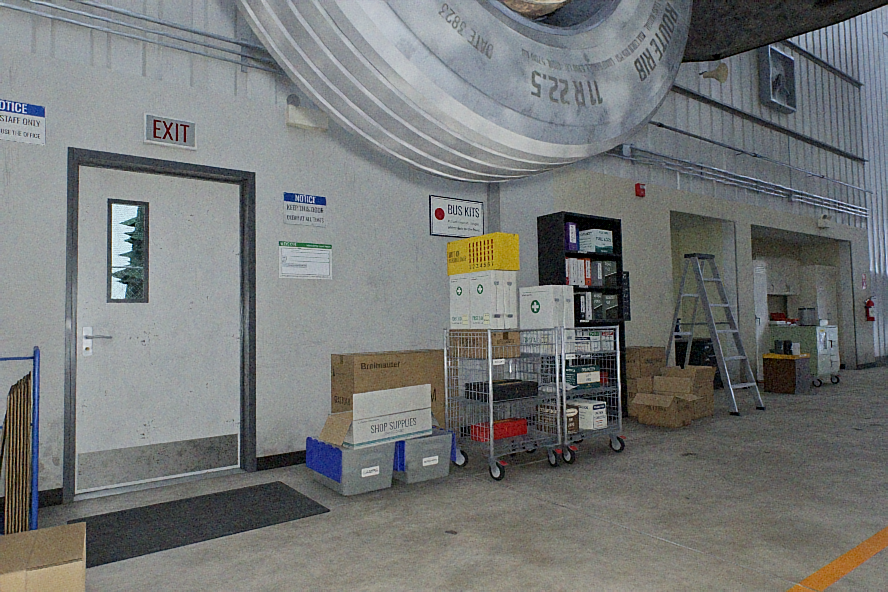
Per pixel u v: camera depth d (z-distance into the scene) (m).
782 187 9.215
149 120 3.792
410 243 5.015
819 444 4.652
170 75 3.930
